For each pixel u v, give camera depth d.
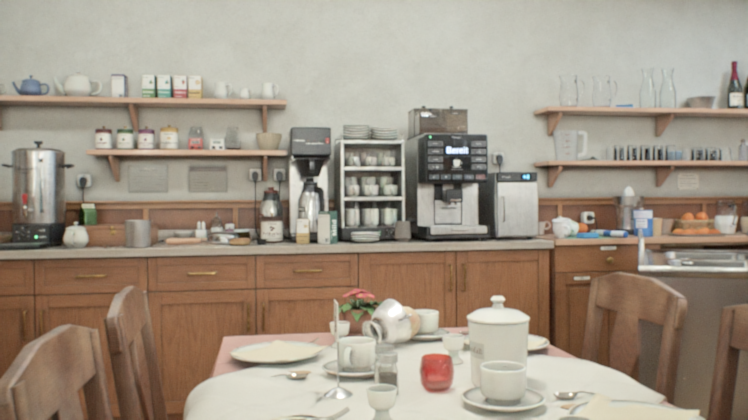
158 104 3.752
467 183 3.677
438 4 4.133
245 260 3.323
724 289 2.606
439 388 1.278
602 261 3.722
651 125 4.364
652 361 2.700
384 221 3.681
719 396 1.296
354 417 1.137
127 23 3.843
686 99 4.402
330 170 4.033
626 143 4.337
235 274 3.321
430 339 1.727
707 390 2.630
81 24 3.804
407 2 4.102
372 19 4.068
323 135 3.560
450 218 3.733
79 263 3.199
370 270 3.428
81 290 3.201
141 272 3.244
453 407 1.188
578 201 4.263
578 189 4.286
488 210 3.766
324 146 3.561
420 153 3.622
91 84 3.814
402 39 4.098
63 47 3.789
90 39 3.812
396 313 1.641
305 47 4.005
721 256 3.436
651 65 4.361
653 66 4.363
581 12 4.282
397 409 1.179
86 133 3.812
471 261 3.507
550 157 4.255
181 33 3.891
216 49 3.923
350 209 3.629
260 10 3.962
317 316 3.387
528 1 4.225
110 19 3.828
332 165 4.035
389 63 4.087
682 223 4.168
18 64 3.752
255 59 3.959
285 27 3.986
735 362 1.296
